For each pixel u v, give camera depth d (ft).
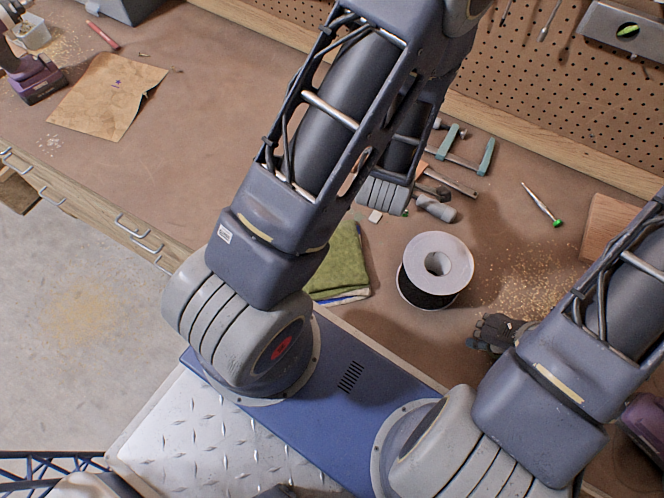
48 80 3.616
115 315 5.889
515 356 1.193
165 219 3.184
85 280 6.107
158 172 3.367
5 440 5.197
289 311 1.292
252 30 4.092
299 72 1.101
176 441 1.841
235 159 3.430
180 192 3.288
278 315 1.265
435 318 2.875
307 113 1.150
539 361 1.091
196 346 1.337
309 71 1.098
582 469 1.131
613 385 1.020
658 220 1.087
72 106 3.647
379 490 1.652
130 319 5.866
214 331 1.268
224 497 1.752
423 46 1.003
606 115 2.905
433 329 2.842
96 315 5.886
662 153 2.911
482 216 3.223
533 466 1.075
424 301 2.770
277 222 1.144
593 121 2.989
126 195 3.272
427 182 3.352
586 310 1.138
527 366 1.128
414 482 1.130
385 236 3.141
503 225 3.192
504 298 2.942
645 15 2.306
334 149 1.128
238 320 1.253
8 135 3.511
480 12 1.078
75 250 6.311
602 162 3.227
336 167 1.084
